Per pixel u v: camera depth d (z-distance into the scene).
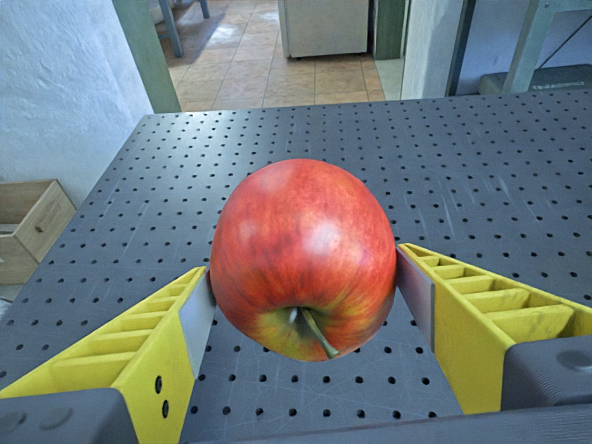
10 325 0.358
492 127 0.530
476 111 0.566
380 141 0.530
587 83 0.940
